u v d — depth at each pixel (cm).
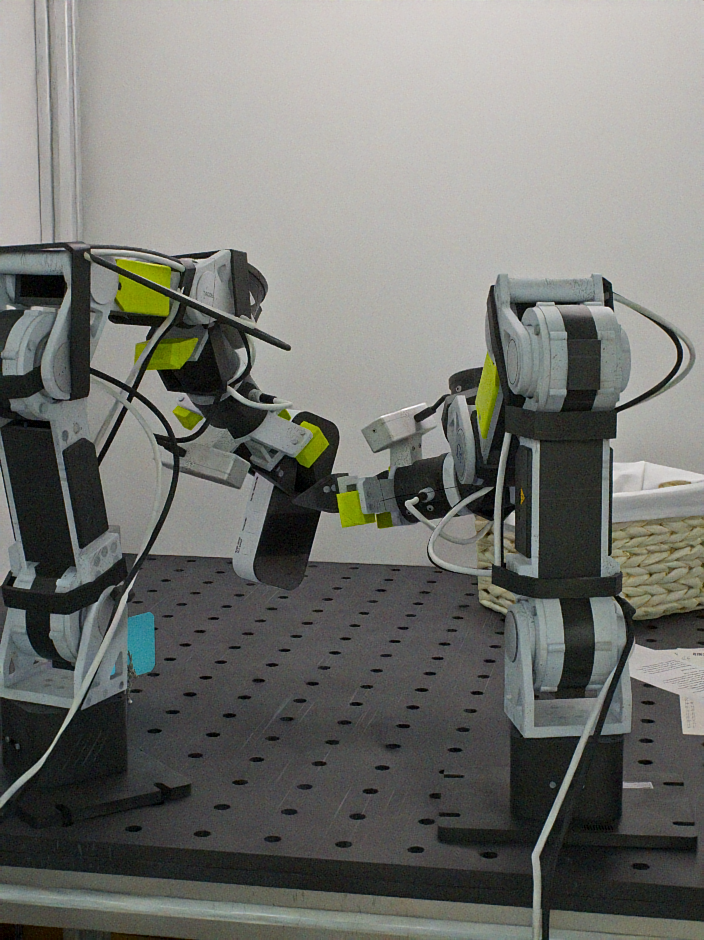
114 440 206.4
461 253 194.9
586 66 188.9
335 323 199.0
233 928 116.6
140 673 149.7
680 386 192.7
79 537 123.2
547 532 118.7
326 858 113.5
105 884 117.9
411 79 192.7
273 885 114.5
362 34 192.9
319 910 116.4
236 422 145.2
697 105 187.4
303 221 197.7
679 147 188.5
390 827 118.9
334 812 121.8
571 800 112.2
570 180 191.3
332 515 202.8
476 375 143.0
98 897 119.3
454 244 194.9
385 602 184.0
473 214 193.9
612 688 116.5
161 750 135.2
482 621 175.9
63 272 118.6
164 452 146.6
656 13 186.6
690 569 178.3
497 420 130.0
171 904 118.4
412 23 191.7
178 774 126.9
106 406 205.9
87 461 123.2
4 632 126.9
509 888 111.2
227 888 116.2
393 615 178.3
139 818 120.5
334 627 173.4
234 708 146.2
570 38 188.7
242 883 114.9
